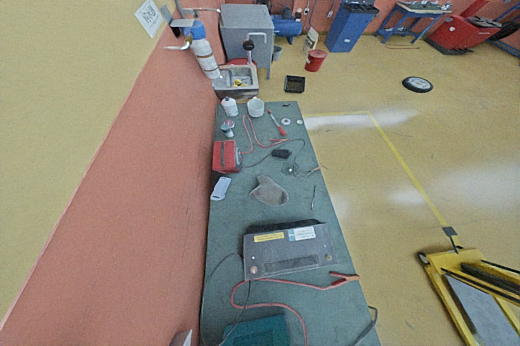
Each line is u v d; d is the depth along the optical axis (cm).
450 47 332.1
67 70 24.8
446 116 230.5
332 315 60.2
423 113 231.4
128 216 32.8
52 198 21.4
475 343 99.8
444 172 177.2
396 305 113.2
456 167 181.8
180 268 49.8
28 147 19.6
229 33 174.3
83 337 22.9
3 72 18.3
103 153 28.9
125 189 32.8
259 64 223.3
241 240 72.2
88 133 26.9
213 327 56.8
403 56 328.6
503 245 138.8
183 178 58.2
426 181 169.7
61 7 24.9
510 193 167.2
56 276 20.8
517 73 314.3
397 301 114.4
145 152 39.8
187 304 51.6
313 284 65.0
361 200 154.3
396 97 249.3
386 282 120.1
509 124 228.1
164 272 42.1
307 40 280.9
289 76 254.3
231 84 142.7
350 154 183.9
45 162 21.0
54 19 23.8
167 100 53.0
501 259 132.7
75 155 24.6
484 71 311.6
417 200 157.4
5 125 18.0
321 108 225.5
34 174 19.9
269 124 112.6
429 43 368.1
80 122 25.8
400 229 141.6
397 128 211.5
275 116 117.4
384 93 253.5
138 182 36.5
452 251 122.8
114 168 30.8
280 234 63.9
